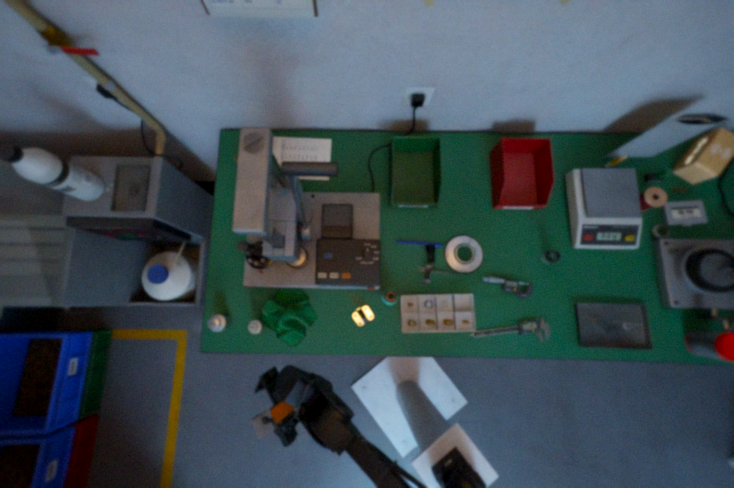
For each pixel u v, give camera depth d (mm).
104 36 778
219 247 1076
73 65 877
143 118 1046
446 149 1130
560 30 735
